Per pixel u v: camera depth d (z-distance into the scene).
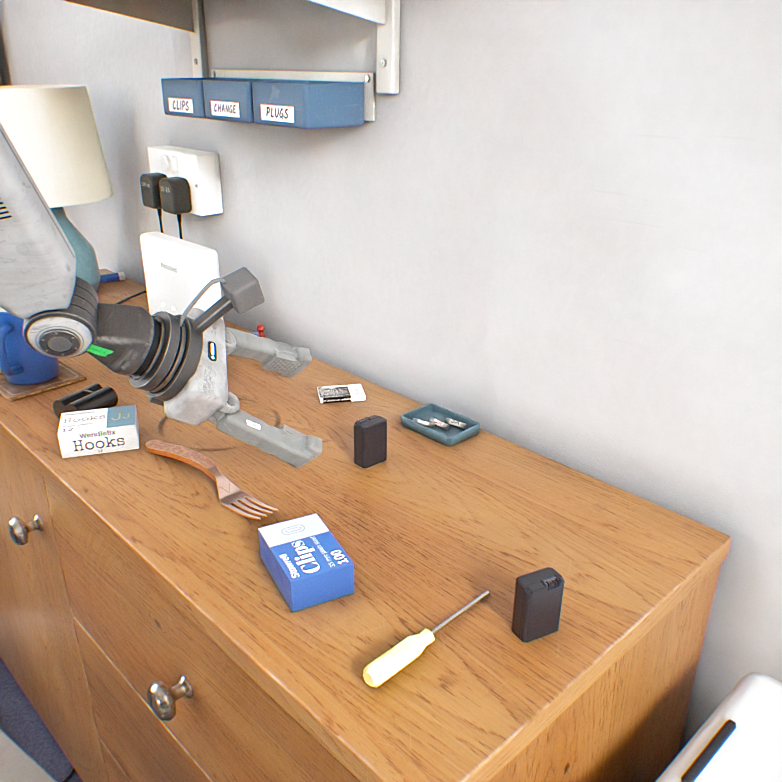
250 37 0.961
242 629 0.535
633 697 0.599
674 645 0.632
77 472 0.735
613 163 0.649
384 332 0.930
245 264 1.116
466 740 0.449
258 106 0.843
